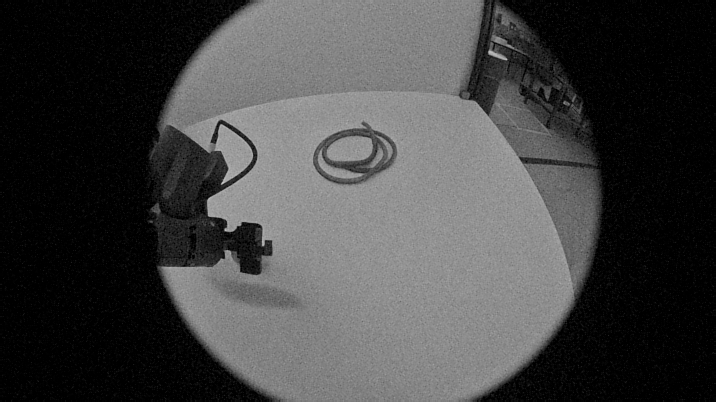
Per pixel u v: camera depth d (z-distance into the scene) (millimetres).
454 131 496
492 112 2006
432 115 538
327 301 256
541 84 3726
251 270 198
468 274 279
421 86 615
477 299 254
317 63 521
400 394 171
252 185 376
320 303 253
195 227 136
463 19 406
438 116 537
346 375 190
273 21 374
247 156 430
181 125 551
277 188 373
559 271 261
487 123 538
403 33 463
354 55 515
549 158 1587
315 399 159
